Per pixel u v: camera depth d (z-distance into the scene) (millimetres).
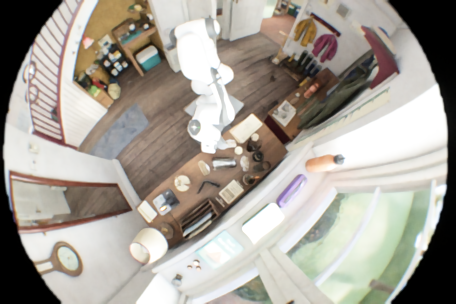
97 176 1076
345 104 665
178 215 883
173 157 1757
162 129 1822
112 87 1703
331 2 644
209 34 415
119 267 585
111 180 1297
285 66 2152
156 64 2040
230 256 551
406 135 146
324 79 1308
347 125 459
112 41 1373
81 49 924
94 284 262
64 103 933
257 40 2279
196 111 594
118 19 1055
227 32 2070
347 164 485
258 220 542
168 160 1746
